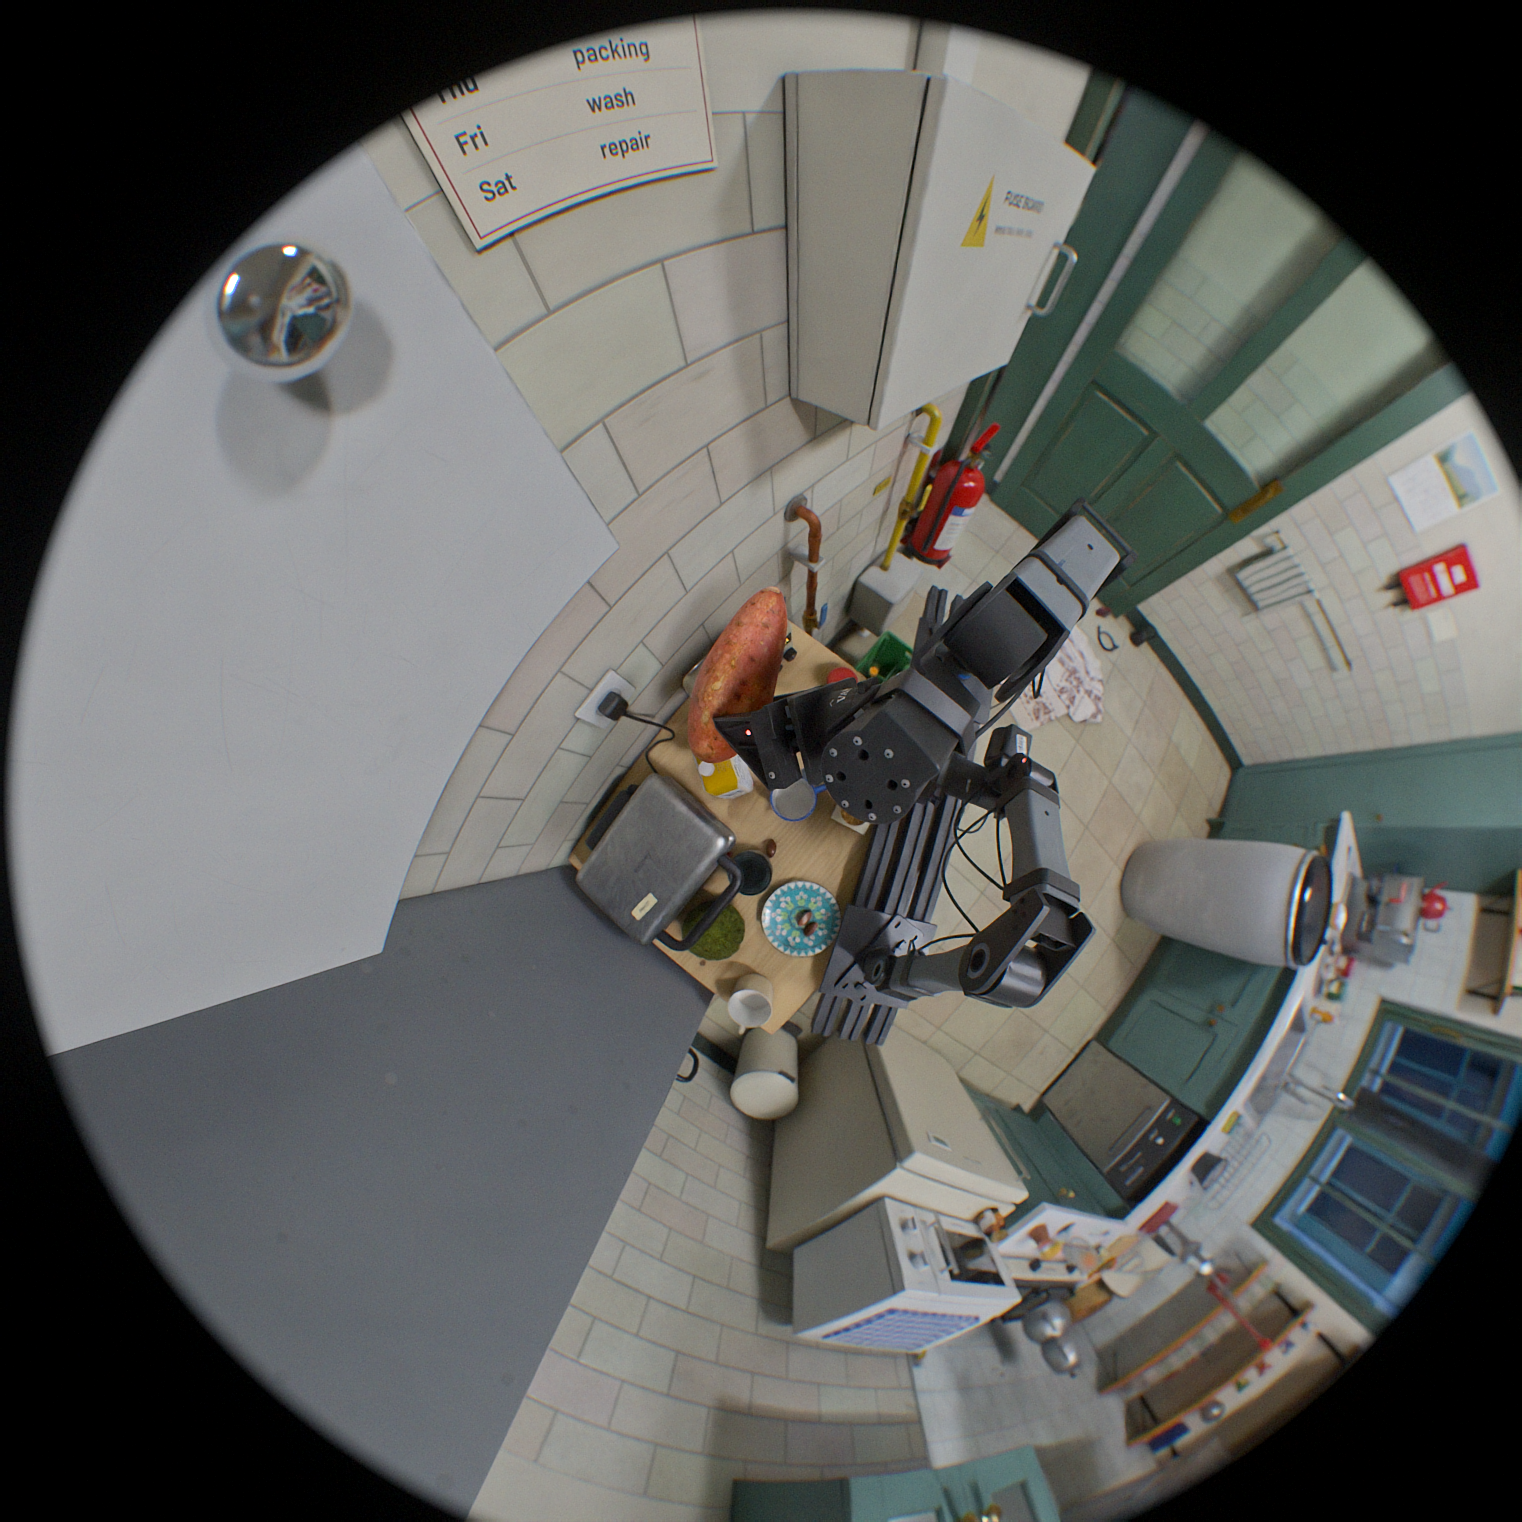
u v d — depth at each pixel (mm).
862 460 520
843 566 890
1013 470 1251
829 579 887
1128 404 588
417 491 63
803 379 255
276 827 68
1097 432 784
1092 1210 622
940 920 1451
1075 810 1463
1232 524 609
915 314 147
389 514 60
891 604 1044
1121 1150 785
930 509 847
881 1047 1085
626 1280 346
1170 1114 724
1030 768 409
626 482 256
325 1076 105
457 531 89
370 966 215
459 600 111
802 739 284
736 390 241
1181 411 457
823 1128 913
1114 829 1458
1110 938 1438
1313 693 705
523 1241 126
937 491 772
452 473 69
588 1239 162
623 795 630
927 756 176
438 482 67
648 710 641
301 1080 85
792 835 718
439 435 55
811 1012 1439
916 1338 297
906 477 710
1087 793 1466
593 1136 274
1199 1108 636
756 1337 317
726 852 683
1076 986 1431
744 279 127
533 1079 285
